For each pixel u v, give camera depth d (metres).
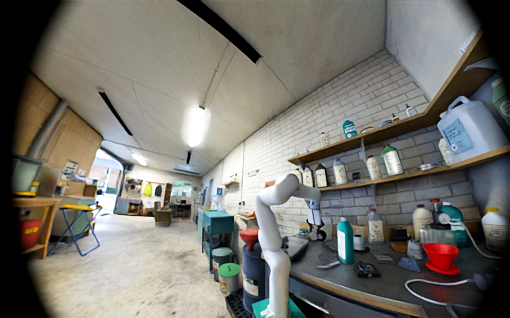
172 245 1.895
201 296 0.852
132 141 2.009
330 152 0.868
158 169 4.689
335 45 0.679
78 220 0.773
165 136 2.036
